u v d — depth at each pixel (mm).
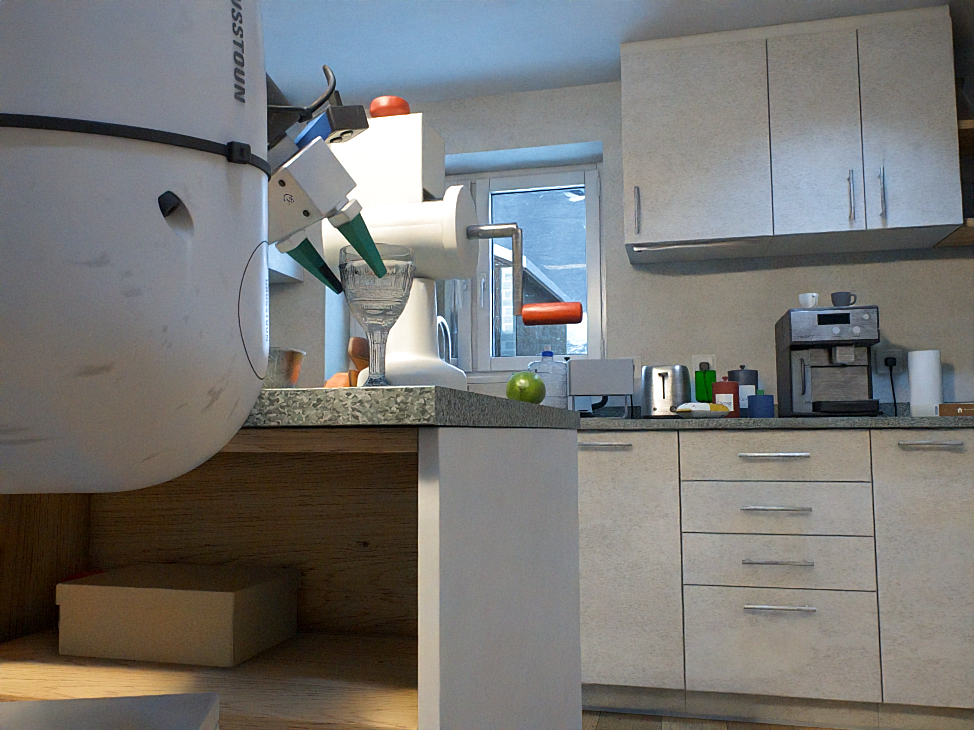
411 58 3039
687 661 2443
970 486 2302
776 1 2652
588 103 3275
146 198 227
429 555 621
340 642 865
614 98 3251
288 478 947
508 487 868
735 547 2437
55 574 947
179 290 236
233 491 962
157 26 227
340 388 629
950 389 2877
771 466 2432
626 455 2536
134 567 926
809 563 2345
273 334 3524
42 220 215
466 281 3572
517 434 923
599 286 3438
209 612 781
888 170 2655
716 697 2476
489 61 3068
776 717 2432
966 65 2952
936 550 2309
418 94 3364
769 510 2384
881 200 2615
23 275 214
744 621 2414
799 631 2376
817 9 2704
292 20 2754
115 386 230
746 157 2766
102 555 997
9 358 217
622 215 3205
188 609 787
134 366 230
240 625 790
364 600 913
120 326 226
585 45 2946
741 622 2416
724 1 2650
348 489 928
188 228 239
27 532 908
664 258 3079
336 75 3180
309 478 941
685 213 2799
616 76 3205
